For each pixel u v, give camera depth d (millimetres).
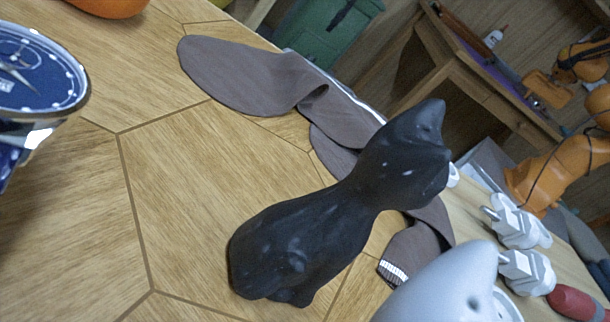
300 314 193
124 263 155
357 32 1761
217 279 176
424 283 90
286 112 301
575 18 2013
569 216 2018
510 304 325
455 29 1777
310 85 310
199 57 283
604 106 1070
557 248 555
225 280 179
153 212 178
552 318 385
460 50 1474
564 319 402
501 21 2017
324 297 210
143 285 154
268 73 335
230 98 274
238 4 1671
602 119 1090
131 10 241
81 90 120
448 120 2406
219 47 312
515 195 1145
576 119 2416
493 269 90
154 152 202
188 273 169
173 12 308
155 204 182
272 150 269
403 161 131
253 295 167
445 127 2440
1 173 95
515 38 2076
